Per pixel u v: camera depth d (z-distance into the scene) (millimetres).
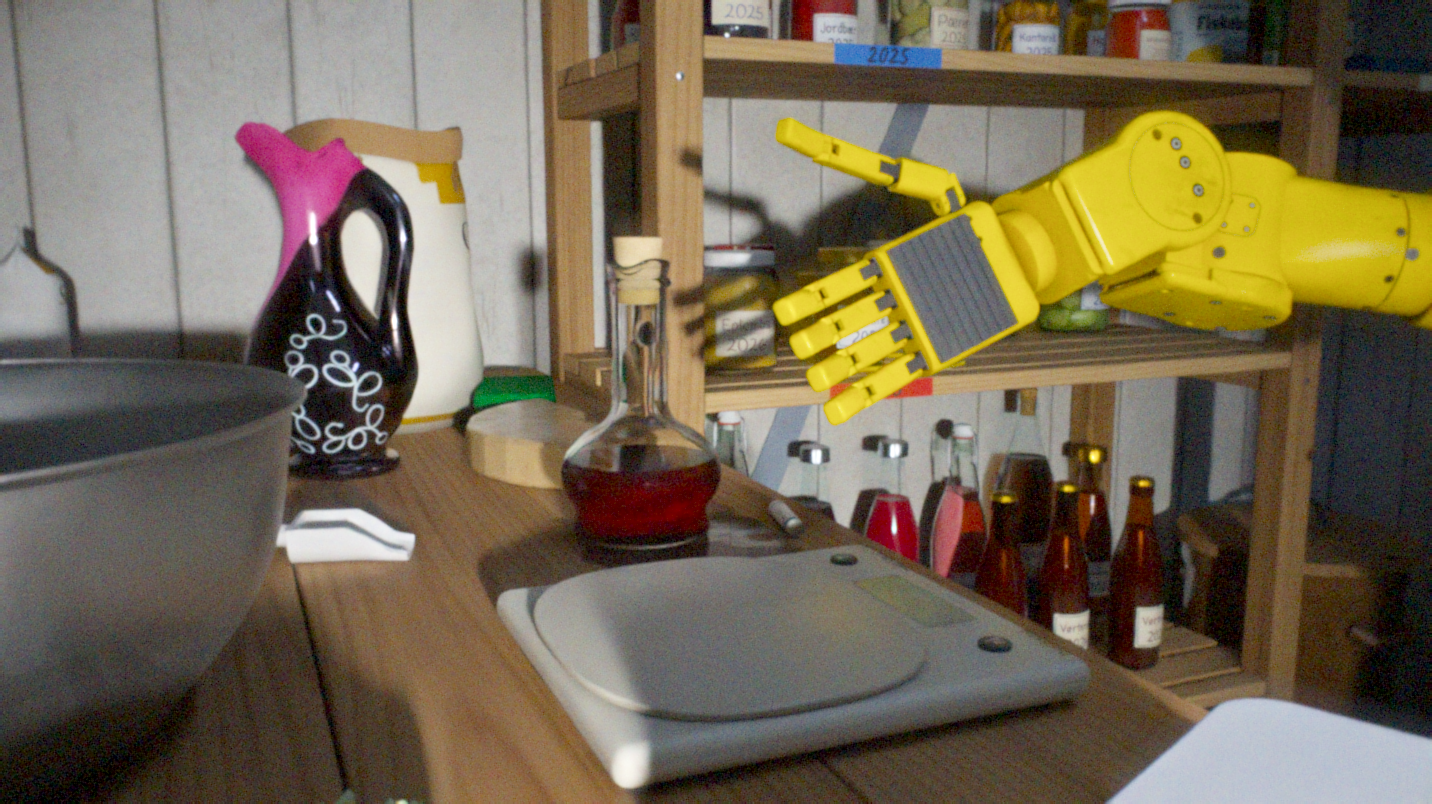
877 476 1537
